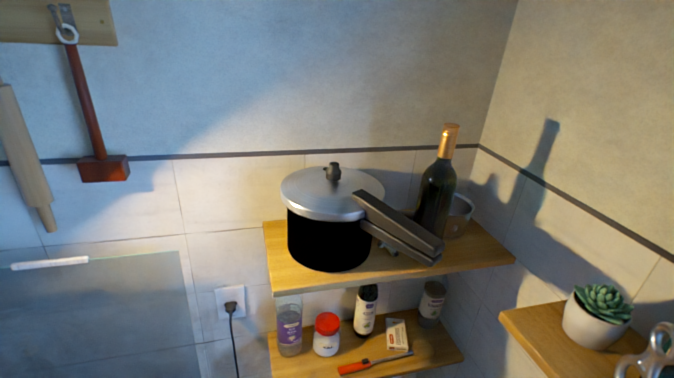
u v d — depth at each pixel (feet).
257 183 2.791
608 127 2.044
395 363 3.392
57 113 2.207
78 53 1.981
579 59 2.187
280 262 2.498
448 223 2.828
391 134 2.887
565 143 2.322
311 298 3.559
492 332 3.169
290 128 2.642
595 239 2.169
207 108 2.422
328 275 2.408
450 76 2.773
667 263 1.804
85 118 2.120
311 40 2.382
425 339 3.665
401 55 2.591
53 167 2.352
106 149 2.382
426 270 2.527
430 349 3.559
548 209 2.489
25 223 2.481
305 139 2.716
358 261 2.465
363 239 2.396
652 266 1.873
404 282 3.802
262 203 2.889
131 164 2.472
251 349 3.694
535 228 2.614
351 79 2.582
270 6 2.223
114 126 2.326
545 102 2.451
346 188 2.340
